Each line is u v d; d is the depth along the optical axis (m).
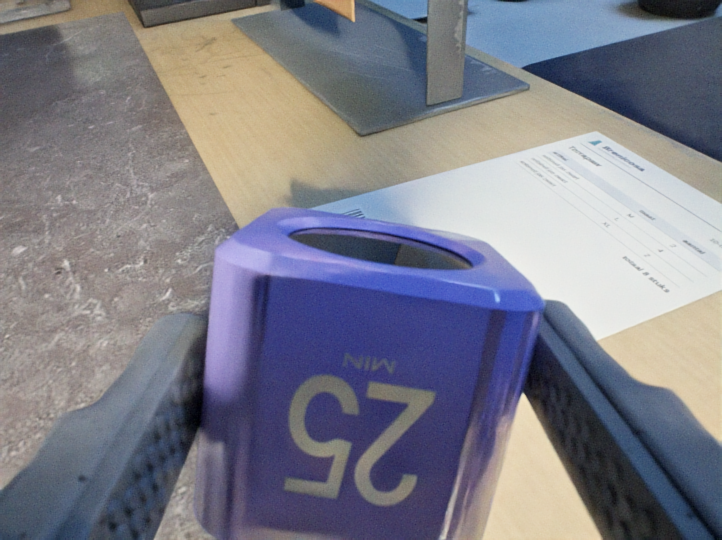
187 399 0.095
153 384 0.085
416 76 0.435
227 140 0.379
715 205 0.282
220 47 0.544
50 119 0.427
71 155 0.375
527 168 0.323
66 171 0.357
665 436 0.068
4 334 0.240
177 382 0.090
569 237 0.269
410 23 0.565
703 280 0.239
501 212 0.289
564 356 0.089
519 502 0.169
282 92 0.440
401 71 0.446
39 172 0.358
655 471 0.064
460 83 0.389
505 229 0.278
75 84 0.486
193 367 0.099
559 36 0.803
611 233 0.270
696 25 0.793
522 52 0.759
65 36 0.614
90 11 0.704
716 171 0.309
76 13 0.701
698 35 0.761
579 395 0.080
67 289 0.262
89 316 0.246
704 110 0.577
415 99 0.400
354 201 0.307
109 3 0.731
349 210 0.300
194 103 0.435
